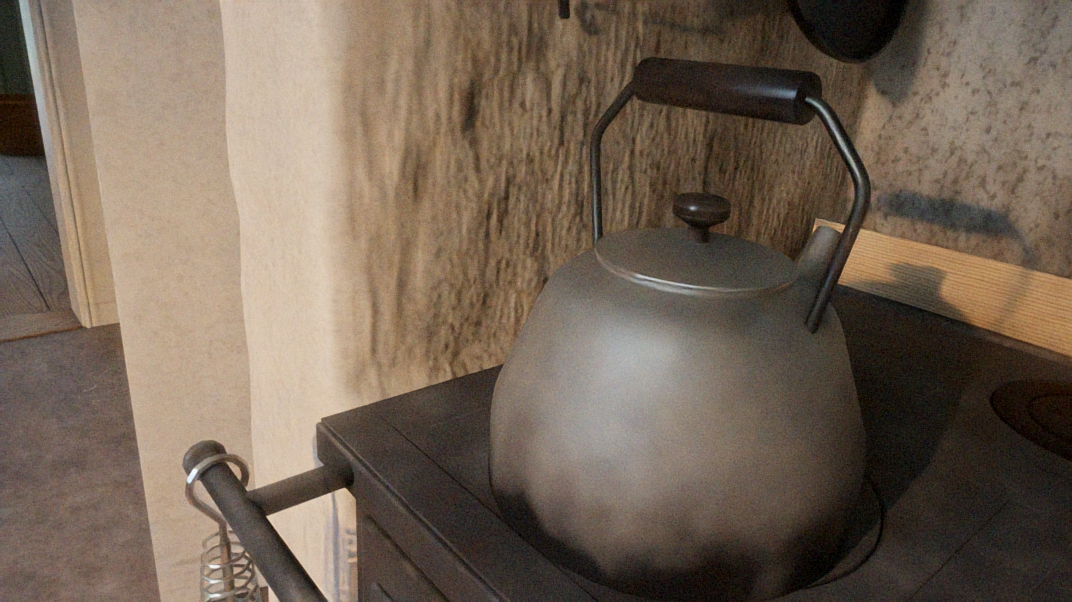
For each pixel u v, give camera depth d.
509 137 0.491
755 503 0.300
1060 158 0.672
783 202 0.748
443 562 0.347
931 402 0.521
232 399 0.978
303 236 0.445
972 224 0.738
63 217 1.874
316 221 0.431
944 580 0.344
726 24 0.604
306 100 0.409
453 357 0.519
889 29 0.662
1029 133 0.686
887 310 0.702
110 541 1.192
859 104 0.785
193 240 0.887
